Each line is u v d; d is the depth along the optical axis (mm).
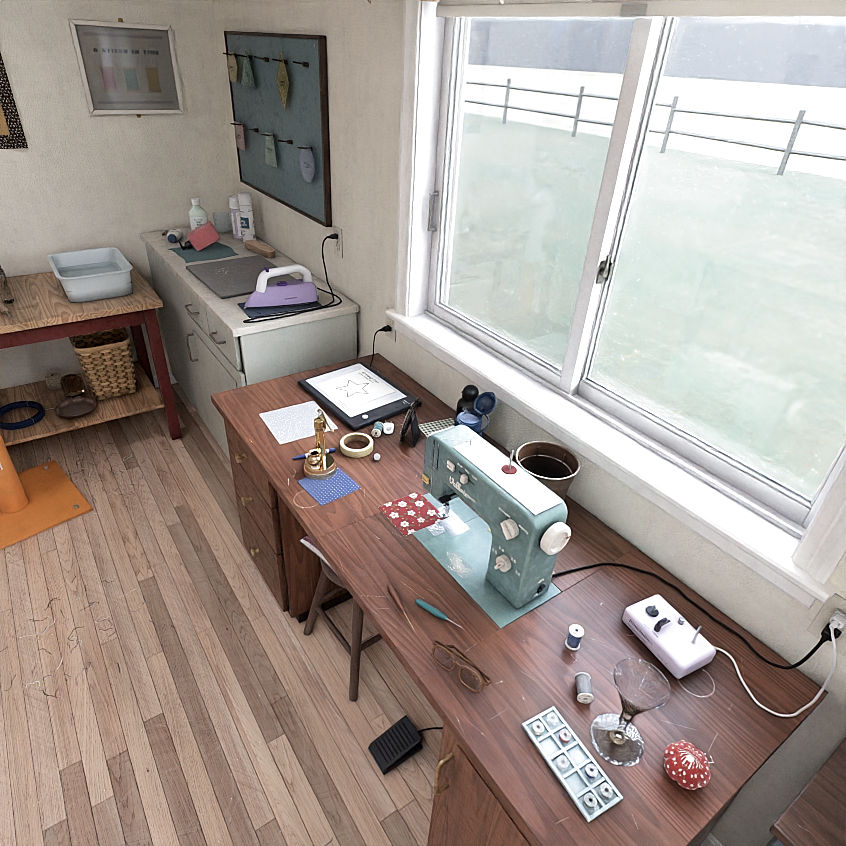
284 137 2427
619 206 1361
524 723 1040
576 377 1601
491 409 1608
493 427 1825
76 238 2857
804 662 1178
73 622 2058
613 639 1209
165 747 1714
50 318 2390
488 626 1220
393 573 1329
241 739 1745
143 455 2886
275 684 1899
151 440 2996
